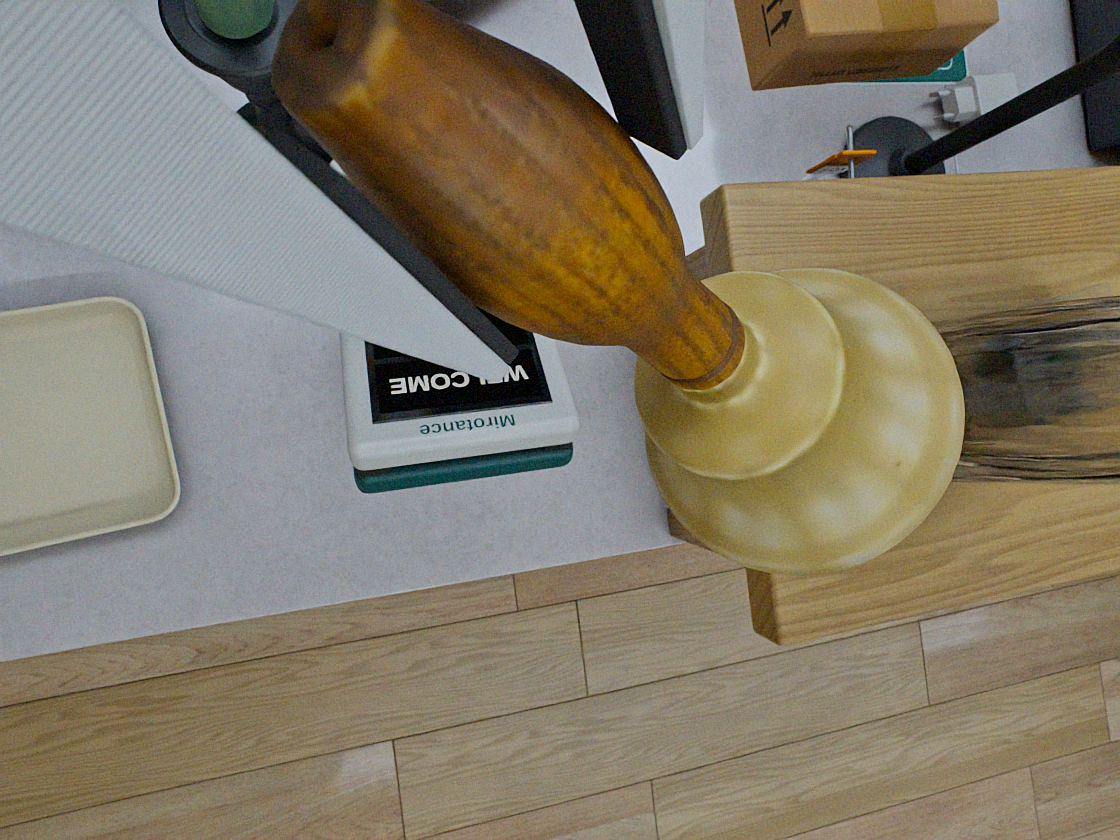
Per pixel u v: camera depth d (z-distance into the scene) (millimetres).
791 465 137
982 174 395
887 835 1582
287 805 1297
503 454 260
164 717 1255
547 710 1415
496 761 1388
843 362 133
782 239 363
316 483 462
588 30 65
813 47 494
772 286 140
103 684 1236
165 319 445
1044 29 618
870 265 375
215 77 458
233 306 455
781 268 363
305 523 459
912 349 164
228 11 274
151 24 450
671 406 142
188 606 441
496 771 1387
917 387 160
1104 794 1725
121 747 1238
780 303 137
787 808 1528
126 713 1242
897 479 159
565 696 1425
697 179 534
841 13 478
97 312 428
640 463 514
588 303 76
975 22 508
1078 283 407
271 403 458
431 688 1365
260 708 1293
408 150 56
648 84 66
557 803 1414
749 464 136
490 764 1385
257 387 456
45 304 430
